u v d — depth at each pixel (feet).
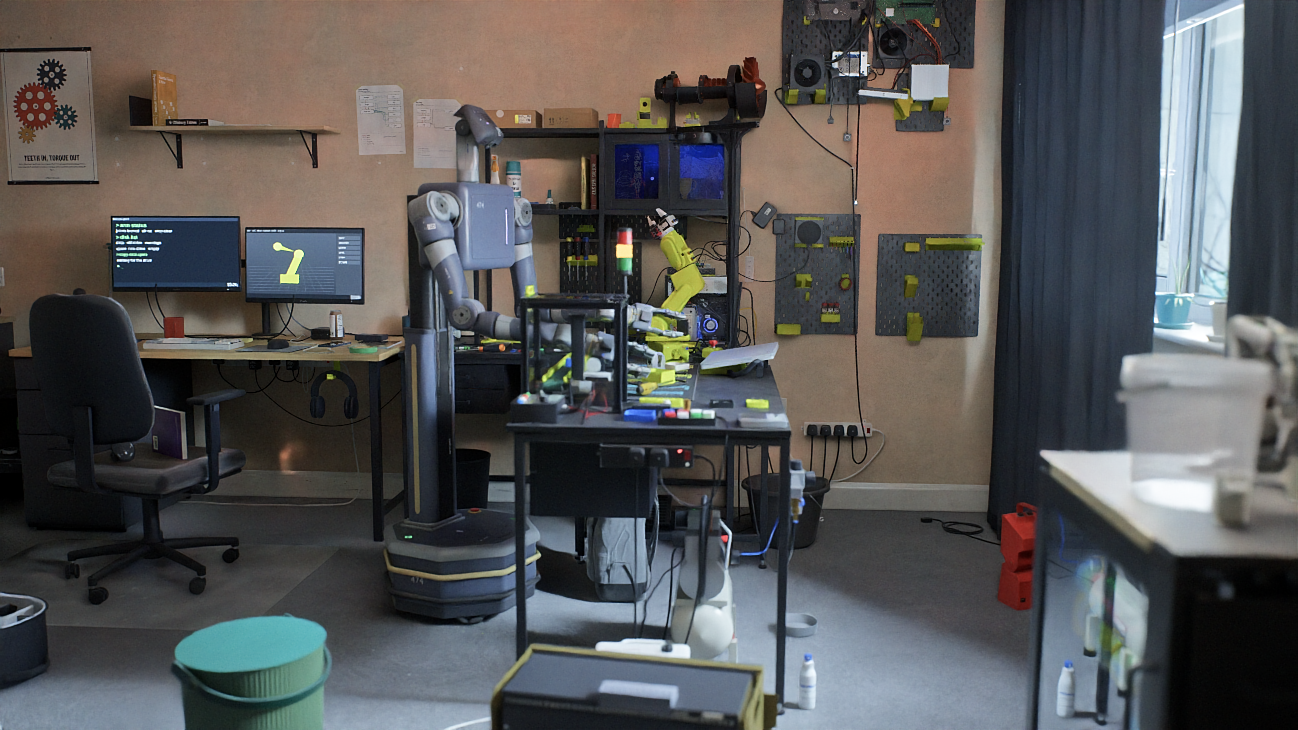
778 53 15.236
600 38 15.370
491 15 15.430
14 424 16.223
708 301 14.937
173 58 15.806
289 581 12.626
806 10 15.028
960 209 15.340
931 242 15.188
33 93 15.995
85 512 14.410
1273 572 4.695
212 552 13.704
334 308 16.117
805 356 15.746
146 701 9.448
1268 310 7.168
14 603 10.292
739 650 10.668
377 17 15.538
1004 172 14.058
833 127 15.313
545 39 15.422
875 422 15.799
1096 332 10.582
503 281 15.899
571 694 7.086
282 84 15.749
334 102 15.732
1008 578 11.925
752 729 7.043
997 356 14.517
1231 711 4.502
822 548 14.018
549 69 15.472
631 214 14.677
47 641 10.038
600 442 9.071
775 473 14.694
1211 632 4.466
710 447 16.007
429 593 11.188
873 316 15.609
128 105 15.937
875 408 15.774
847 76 14.992
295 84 15.737
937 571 13.110
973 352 15.579
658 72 15.377
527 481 10.262
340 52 15.636
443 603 11.086
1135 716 5.782
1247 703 4.493
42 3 15.831
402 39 15.554
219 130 15.303
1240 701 4.494
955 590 12.433
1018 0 13.210
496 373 14.088
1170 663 4.494
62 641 10.775
